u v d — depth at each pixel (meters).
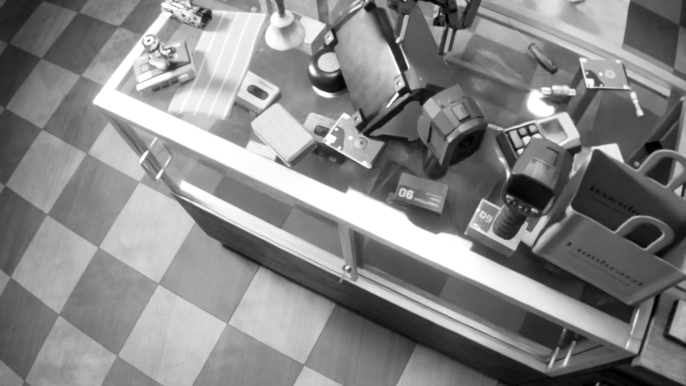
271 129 0.945
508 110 2.049
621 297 0.812
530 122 0.920
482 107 2.060
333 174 1.472
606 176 0.752
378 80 0.840
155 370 1.758
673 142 1.071
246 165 0.968
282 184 0.950
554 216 0.793
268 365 1.747
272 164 0.985
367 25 0.859
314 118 1.239
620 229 0.651
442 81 0.846
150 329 1.813
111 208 1.996
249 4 2.330
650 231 0.796
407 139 0.923
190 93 1.022
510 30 2.195
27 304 1.869
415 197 1.167
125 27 2.340
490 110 2.053
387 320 1.596
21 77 2.287
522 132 0.906
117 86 1.061
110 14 2.381
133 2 2.397
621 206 0.791
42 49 2.341
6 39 2.399
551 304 0.841
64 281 1.896
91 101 2.193
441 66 0.868
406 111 0.827
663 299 0.820
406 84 0.790
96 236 1.956
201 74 1.038
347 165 1.479
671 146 1.076
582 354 1.017
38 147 2.128
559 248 0.799
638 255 0.676
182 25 2.313
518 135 0.905
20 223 1.999
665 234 0.596
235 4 2.336
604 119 2.012
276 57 1.631
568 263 0.824
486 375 1.690
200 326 1.808
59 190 2.042
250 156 0.999
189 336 1.797
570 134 0.895
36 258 1.937
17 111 2.213
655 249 0.637
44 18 2.422
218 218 1.464
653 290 0.727
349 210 0.924
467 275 0.869
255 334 1.789
